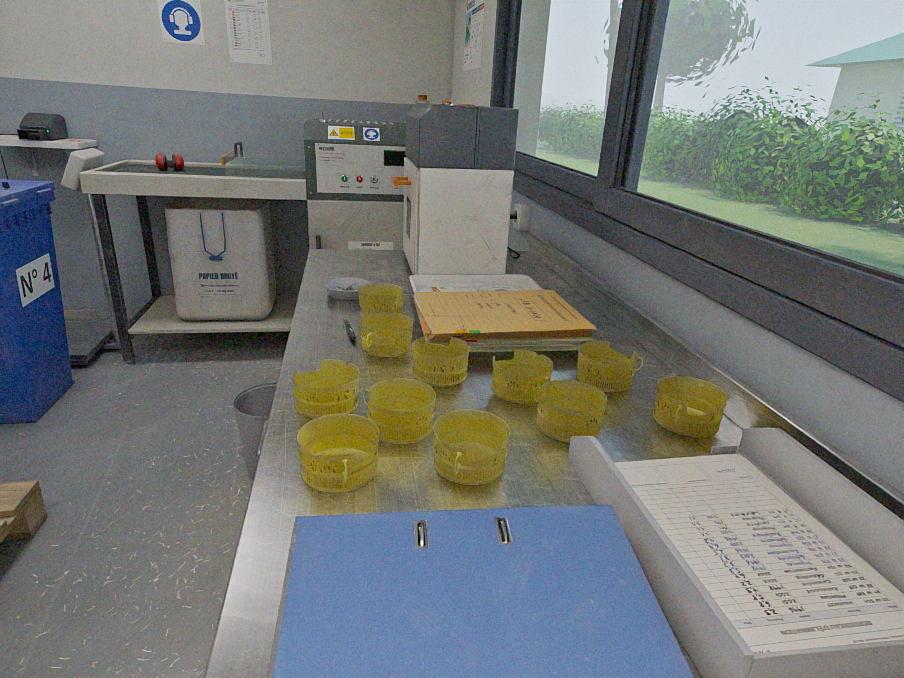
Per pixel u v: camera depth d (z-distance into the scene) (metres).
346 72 3.211
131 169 2.896
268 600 0.535
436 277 1.446
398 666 0.444
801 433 0.754
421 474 0.722
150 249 3.296
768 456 0.755
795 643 0.512
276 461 0.733
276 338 3.395
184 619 1.586
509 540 0.556
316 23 3.102
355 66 3.208
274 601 0.534
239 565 0.572
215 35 3.048
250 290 3.022
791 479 0.718
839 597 0.564
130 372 2.910
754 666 0.438
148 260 3.317
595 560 0.542
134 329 2.930
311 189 2.778
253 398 2.202
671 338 1.046
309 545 0.537
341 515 0.570
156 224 3.342
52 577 1.704
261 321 3.115
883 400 0.673
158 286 3.388
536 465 0.752
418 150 1.337
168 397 2.694
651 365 1.066
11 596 1.640
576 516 0.589
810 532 0.648
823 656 0.446
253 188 2.734
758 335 0.868
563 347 1.125
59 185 3.190
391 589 0.502
